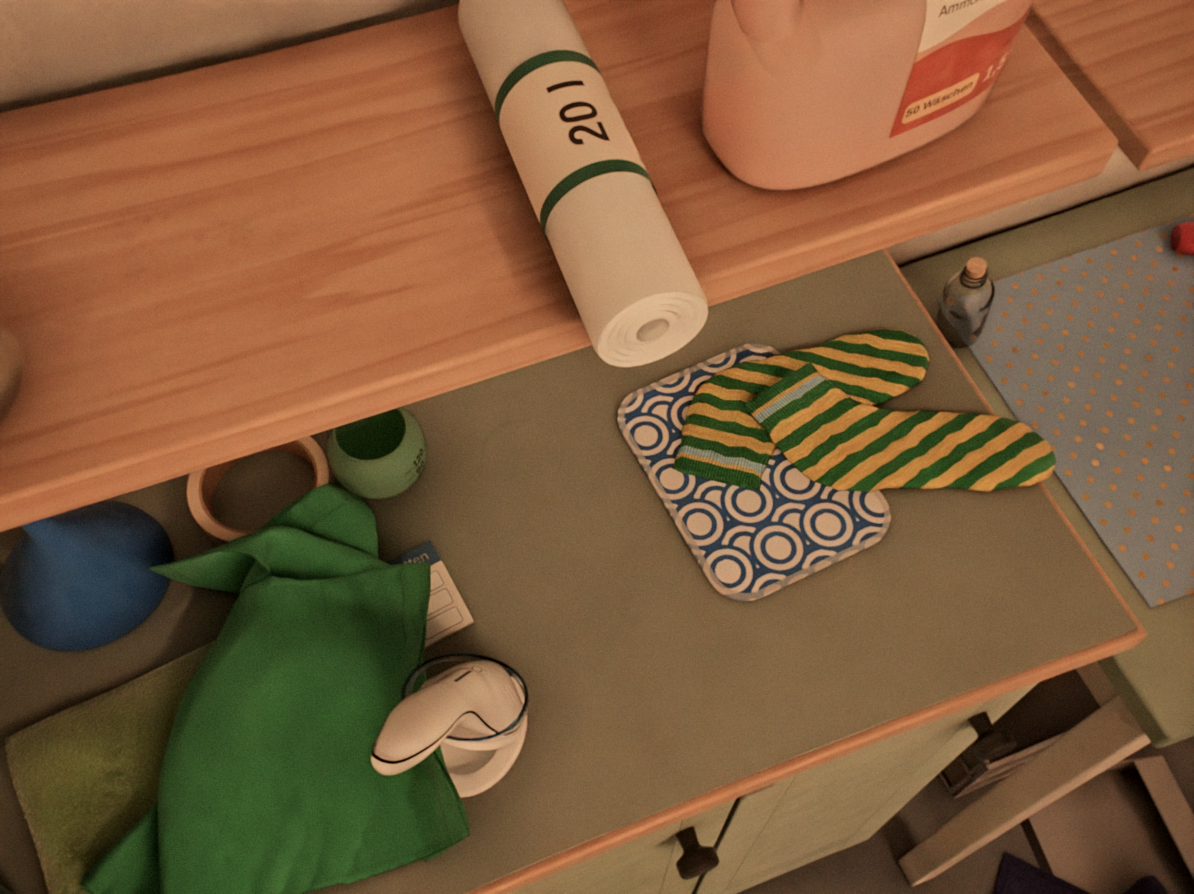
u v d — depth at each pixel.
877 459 0.841
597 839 0.727
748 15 0.444
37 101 0.553
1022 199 0.529
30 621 0.777
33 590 0.764
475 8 0.510
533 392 0.884
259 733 0.720
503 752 0.738
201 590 0.807
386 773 0.578
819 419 0.849
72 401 0.459
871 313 0.917
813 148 0.483
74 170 0.516
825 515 0.827
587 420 0.871
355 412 0.472
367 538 0.794
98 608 0.774
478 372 0.481
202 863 0.686
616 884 1.016
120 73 0.554
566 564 0.814
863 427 0.853
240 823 0.704
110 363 0.467
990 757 0.943
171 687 0.757
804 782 0.934
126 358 0.469
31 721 0.765
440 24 0.560
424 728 0.598
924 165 0.515
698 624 0.792
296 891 0.706
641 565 0.813
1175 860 1.563
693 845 0.901
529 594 0.803
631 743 0.753
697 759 0.748
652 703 0.765
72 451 0.448
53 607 0.767
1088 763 0.993
